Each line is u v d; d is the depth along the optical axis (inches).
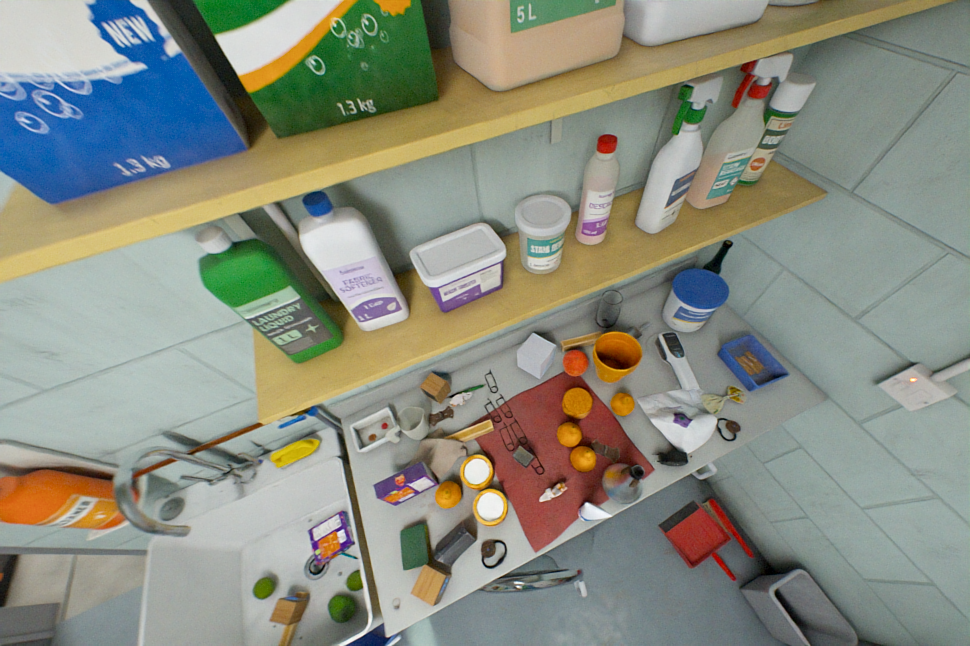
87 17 9.70
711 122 30.48
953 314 27.16
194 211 11.98
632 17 16.60
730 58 16.20
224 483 39.46
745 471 56.70
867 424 36.32
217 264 17.29
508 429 39.11
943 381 29.09
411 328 25.57
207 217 12.29
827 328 36.18
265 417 22.38
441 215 26.32
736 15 16.74
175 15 11.93
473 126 13.71
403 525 34.53
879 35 24.97
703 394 40.04
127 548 44.97
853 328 33.96
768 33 16.76
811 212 33.33
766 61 22.20
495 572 31.94
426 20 17.33
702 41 16.73
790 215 35.14
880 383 32.54
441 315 26.06
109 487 31.07
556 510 34.33
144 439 31.34
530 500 34.97
